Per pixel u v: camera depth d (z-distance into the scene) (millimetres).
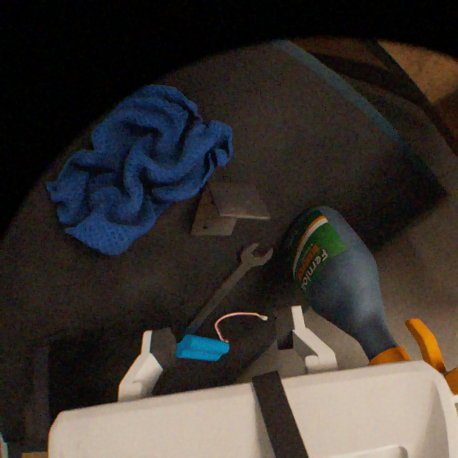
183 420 127
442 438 127
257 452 124
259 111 165
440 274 372
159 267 268
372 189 288
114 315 289
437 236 371
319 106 176
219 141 173
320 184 261
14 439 347
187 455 121
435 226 371
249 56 111
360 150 235
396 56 153
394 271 410
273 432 124
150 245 239
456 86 193
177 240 251
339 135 212
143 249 239
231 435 126
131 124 118
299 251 293
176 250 261
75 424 121
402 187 298
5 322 190
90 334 290
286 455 118
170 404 130
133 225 187
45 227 151
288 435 123
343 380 140
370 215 326
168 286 297
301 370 507
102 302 263
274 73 134
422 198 323
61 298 224
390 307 415
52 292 210
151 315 321
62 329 256
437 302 376
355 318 264
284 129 189
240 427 128
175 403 130
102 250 171
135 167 142
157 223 222
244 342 464
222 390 135
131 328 321
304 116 182
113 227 165
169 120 128
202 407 130
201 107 141
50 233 160
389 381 141
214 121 151
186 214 230
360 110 189
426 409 135
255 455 124
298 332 160
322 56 366
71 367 312
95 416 124
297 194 263
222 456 122
